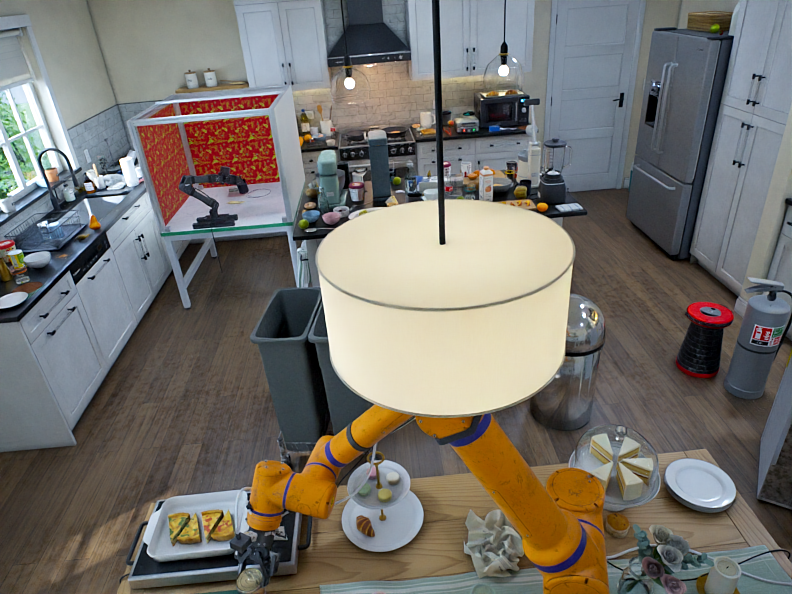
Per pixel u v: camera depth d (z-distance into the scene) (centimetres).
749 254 398.6
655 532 140.3
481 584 152.1
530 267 91.3
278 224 435.1
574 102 599.4
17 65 419.8
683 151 443.4
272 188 510.9
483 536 171.3
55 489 304.5
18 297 304.4
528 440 312.5
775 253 371.1
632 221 543.5
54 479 311.0
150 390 376.3
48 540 275.4
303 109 575.3
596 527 145.9
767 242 370.9
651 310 419.2
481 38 529.4
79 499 297.2
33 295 307.6
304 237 354.5
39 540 275.7
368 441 151.7
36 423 324.0
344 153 543.7
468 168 421.5
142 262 453.7
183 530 173.8
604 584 133.4
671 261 484.7
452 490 192.4
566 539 133.0
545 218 108.7
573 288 455.9
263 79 535.2
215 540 173.0
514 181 417.1
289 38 518.4
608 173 639.8
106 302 389.6
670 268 473.9
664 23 564.3
